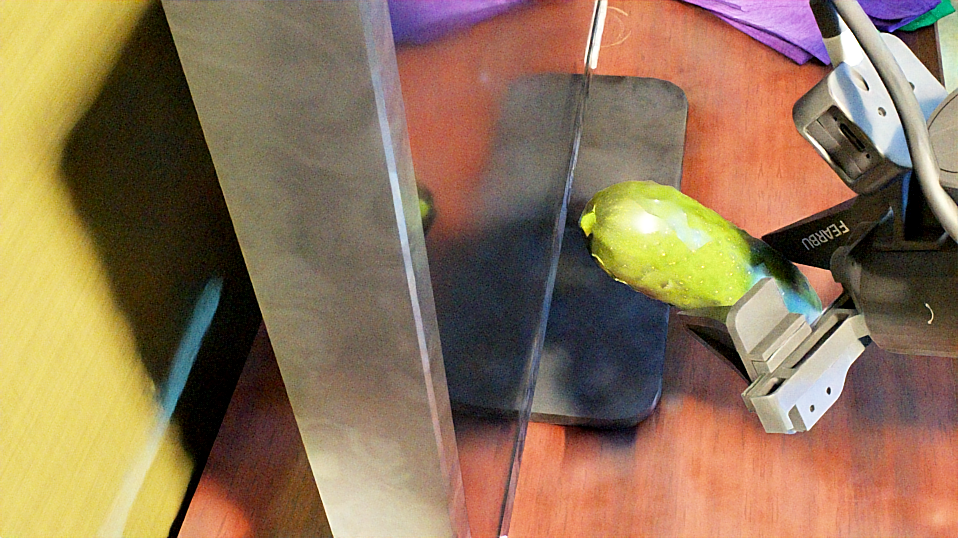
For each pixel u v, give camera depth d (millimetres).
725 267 537
